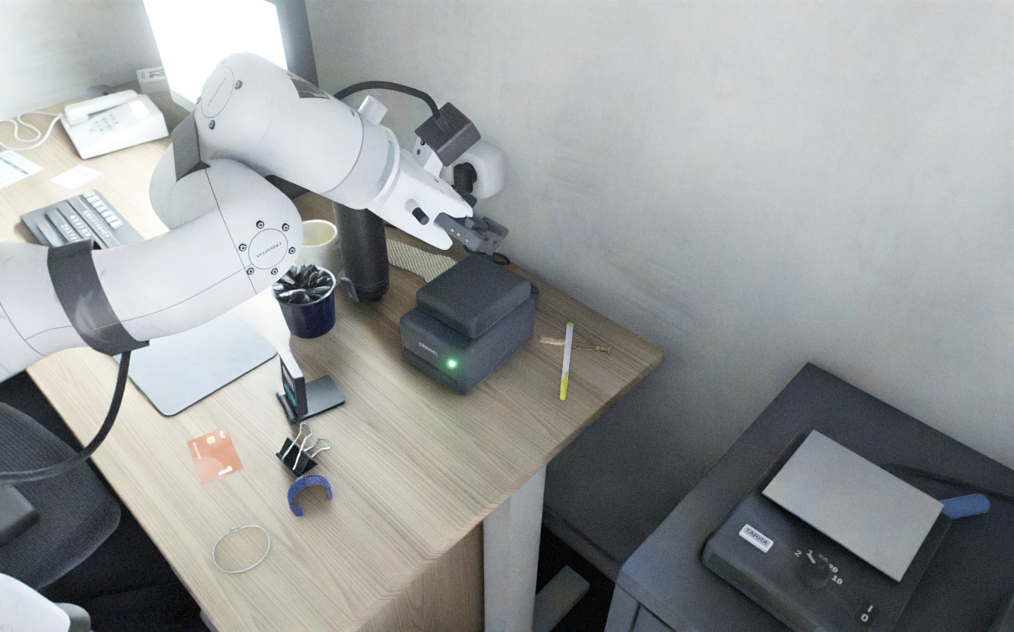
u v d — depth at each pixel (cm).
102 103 163.9
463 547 118.6
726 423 113.0
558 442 98.2
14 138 162.4
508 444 97.8
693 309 106.1
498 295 101.9
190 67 138.4
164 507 89.7
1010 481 80.4
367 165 56.4
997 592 70.5
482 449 97.1
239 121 48.2
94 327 44.7
